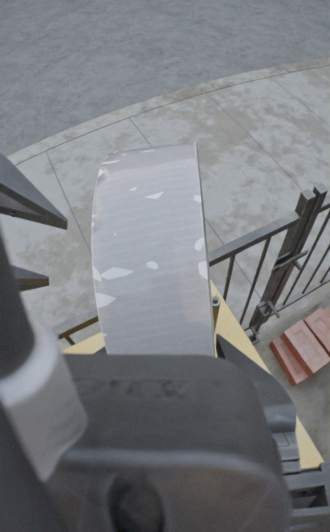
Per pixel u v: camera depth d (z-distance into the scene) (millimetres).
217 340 198
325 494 107
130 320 159
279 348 1501
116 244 157
